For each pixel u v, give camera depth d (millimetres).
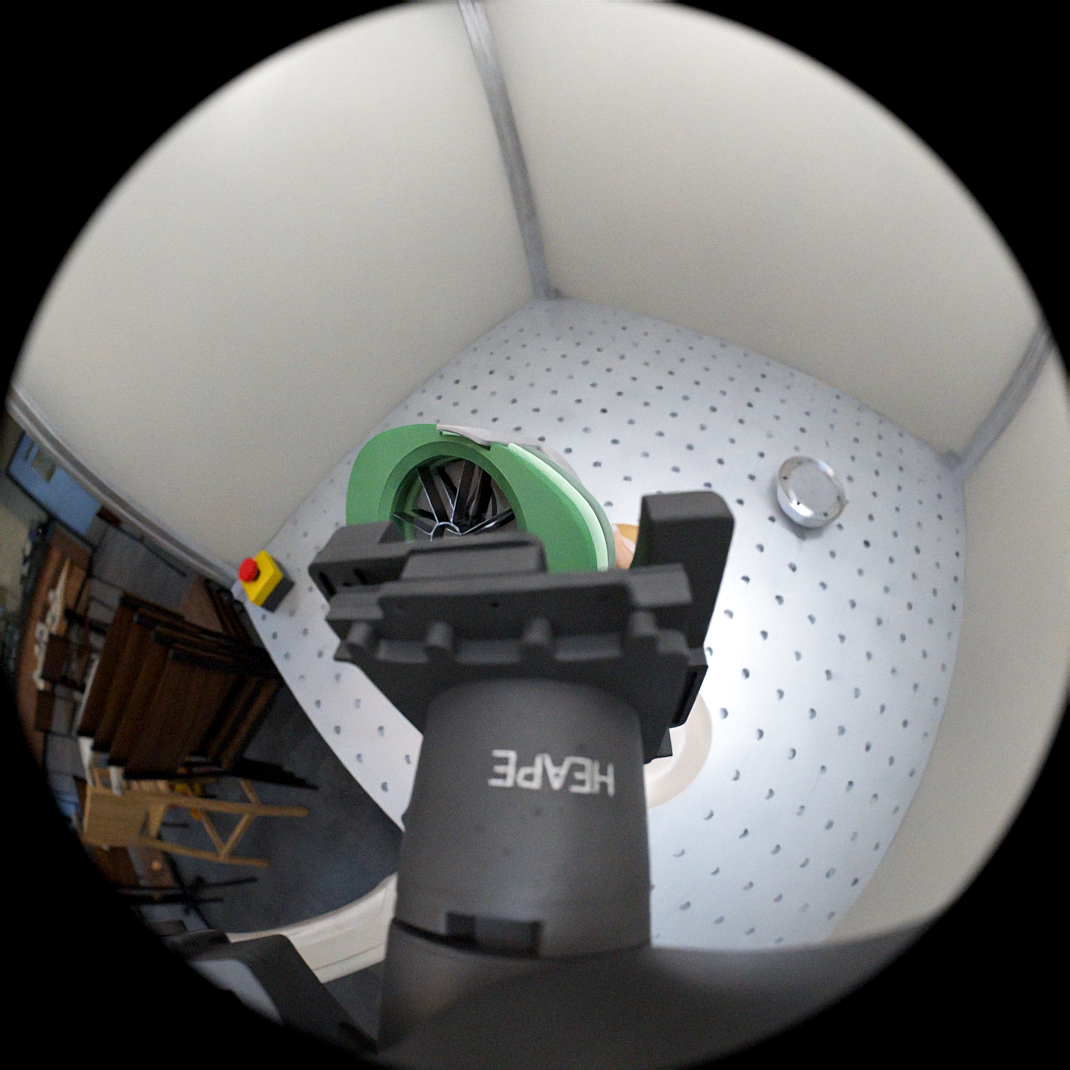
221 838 914
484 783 58
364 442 658
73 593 2038
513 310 797
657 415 559
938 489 395
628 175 444
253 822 970
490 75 300
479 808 54
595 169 463
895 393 435
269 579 477
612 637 72
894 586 354
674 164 380
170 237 188
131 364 242
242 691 772
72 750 1135
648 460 519
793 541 419
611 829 53
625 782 63
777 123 208
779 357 580
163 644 470
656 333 675
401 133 330
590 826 52
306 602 505
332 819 984
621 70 239
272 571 479
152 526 349
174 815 951
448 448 201
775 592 395
